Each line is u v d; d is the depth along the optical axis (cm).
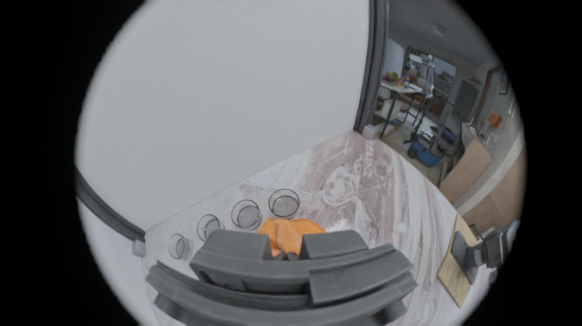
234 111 18.0
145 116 8.3
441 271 8.6
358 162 30.9
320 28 14.3
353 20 14.3
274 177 28.5
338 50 19.2
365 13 13.0
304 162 31.3
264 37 12.2
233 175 25.9
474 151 42.8
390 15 94.1
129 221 10.1
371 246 17.4
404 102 313.7
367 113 33.1
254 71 15.5
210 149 19.2
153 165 12.7
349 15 13.1
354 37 17.8
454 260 8.4
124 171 7.8
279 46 14.3
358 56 22.2
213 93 14.1
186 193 20.4
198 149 17.7
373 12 12.0
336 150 34.0
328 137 36.5
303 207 23.5
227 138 20.1
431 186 23.9
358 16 13.6
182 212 21.4
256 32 11.1
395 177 27.1
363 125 36.5
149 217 15.2
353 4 10.8
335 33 15.9
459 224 13.4
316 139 34.1
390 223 19.7
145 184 12.5
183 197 20.3
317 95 24.9
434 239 14.7
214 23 6.9
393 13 80.8
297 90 21.8
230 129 19.5
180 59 7.7
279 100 21.3
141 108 7.2
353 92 29.8
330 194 25.2
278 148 28.7
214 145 19.3
